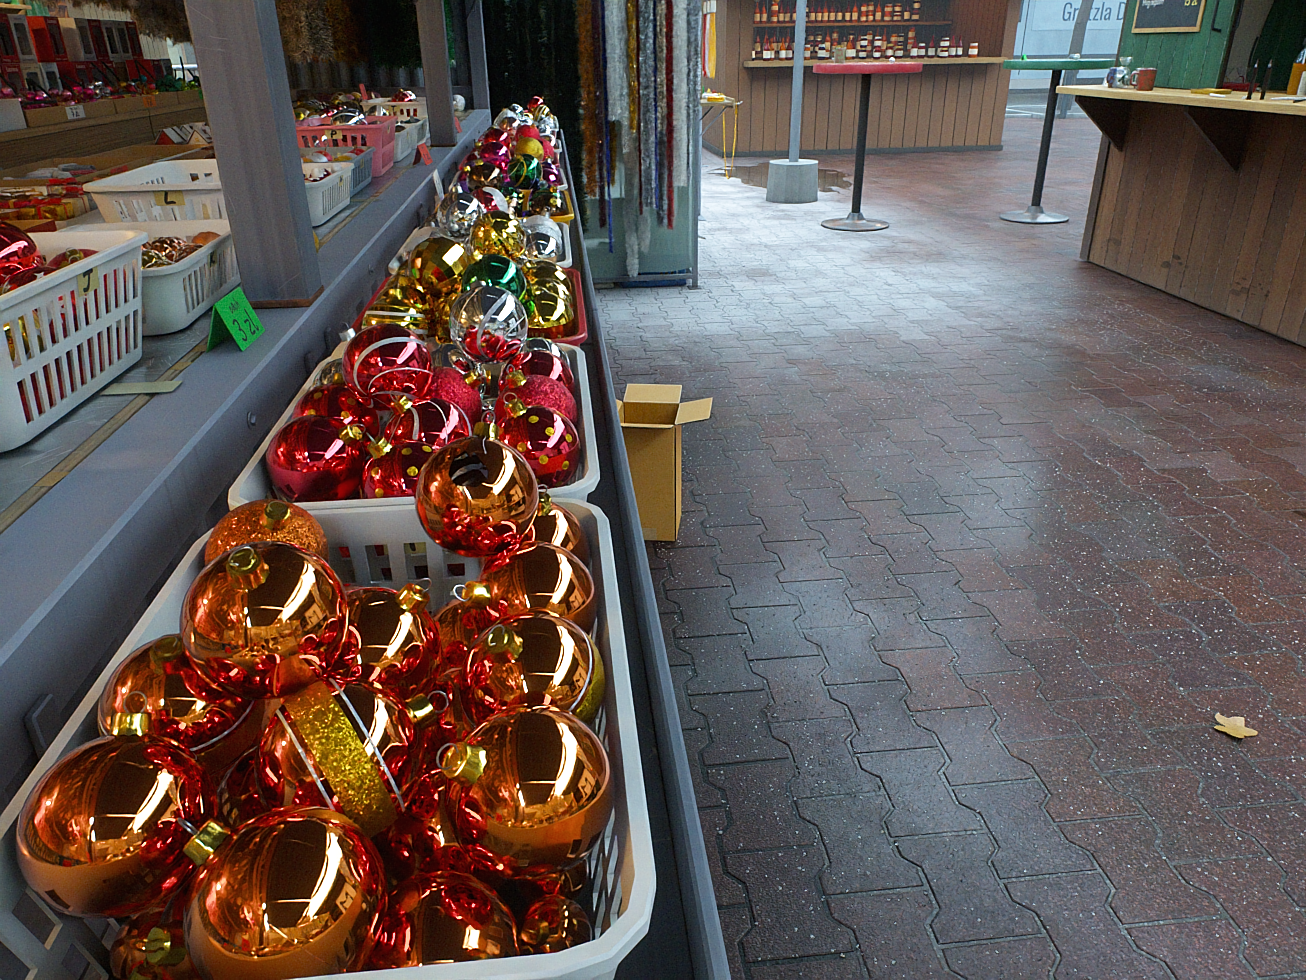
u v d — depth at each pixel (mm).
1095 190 5223
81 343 634
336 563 458
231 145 818
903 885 1425
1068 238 6024
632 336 4132
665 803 361
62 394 625
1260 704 1801
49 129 1753
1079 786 1608
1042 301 4590
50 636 413
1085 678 1880
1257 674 1884
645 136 4357
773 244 5979
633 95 4292
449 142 2301
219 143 816
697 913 276
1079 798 1583
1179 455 2877
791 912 1383
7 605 413
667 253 4825
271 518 378
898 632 2035
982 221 6637
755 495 2664
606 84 4282
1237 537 2401
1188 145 4458
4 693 378
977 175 8894
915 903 1396
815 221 6728
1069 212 6934
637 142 4511
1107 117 4893
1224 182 4234
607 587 366
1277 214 3934
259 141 819
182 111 2399
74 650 432
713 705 1819
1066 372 3605
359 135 1707
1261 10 4888
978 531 2450
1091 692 1840
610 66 4217
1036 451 2920
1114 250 5100
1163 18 4501
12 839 255
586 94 4280
